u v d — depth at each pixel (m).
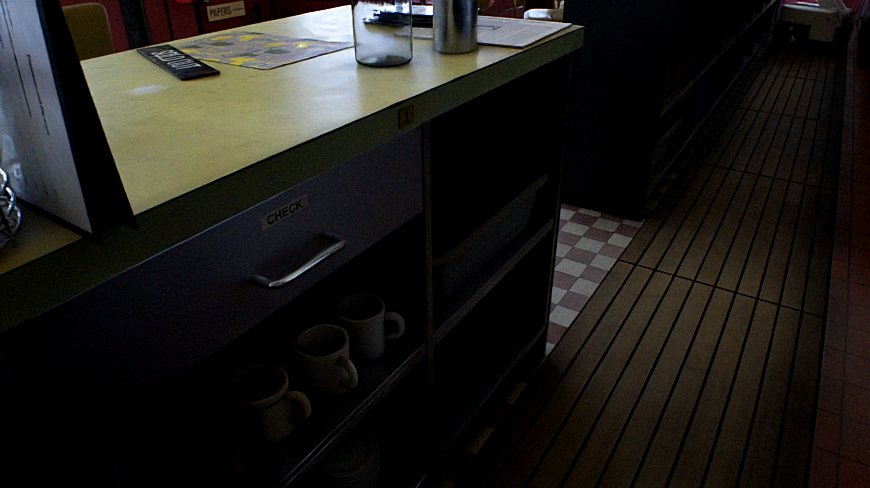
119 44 3.646
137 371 0.563
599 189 2.546
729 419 1.534
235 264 0.636
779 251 2.285
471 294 1.216
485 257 1.288
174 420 0.907
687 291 2.053
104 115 0.762
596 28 2.257
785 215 2.554
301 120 0.728
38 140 0.453
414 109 0.825
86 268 0.480
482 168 1.518
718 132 3.508
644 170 2.399
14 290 0.434
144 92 0.857
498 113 1.472
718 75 3.838
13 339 0.454
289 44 1.140
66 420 0.511
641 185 2.434
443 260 1.082
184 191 0.548
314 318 1.074
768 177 2.918
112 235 0.492
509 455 1.454
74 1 3.346
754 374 1.682
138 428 0.903
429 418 1.183
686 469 1.398
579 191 2.602
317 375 0.926
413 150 0.872
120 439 0.829
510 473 1.399
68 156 0.432
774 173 2.964
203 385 0.890
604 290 2.065
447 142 1.596
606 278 2.132
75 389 0.512
